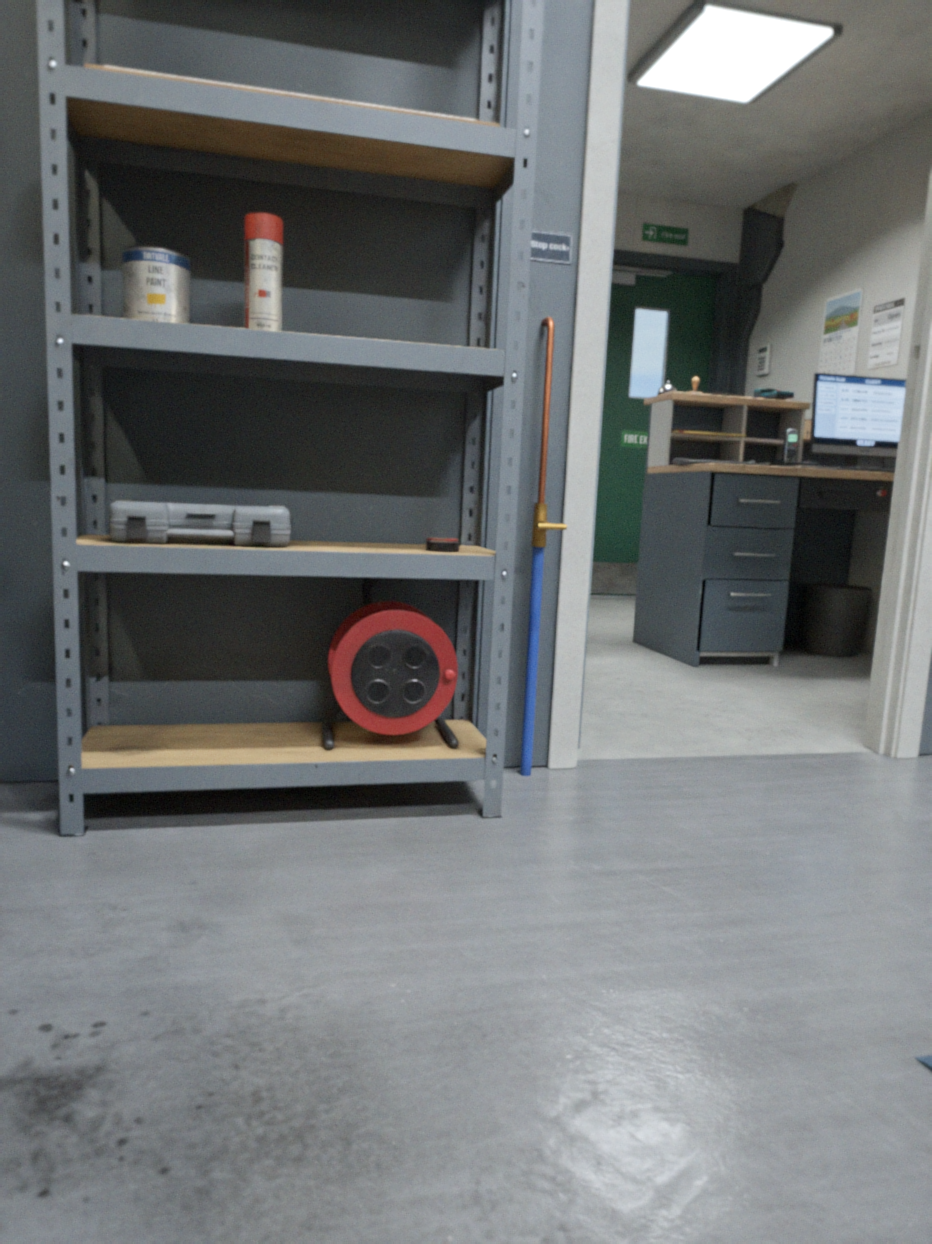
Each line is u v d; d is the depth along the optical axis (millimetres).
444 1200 755
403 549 1631
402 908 1281
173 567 1456
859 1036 1017
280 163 1641
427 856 1468
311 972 1101
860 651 3834
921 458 2094
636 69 3603
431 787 1814
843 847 1587
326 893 1318
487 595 1886
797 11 3170
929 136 3892
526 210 1491
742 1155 822
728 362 5414
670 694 2801
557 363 1839
